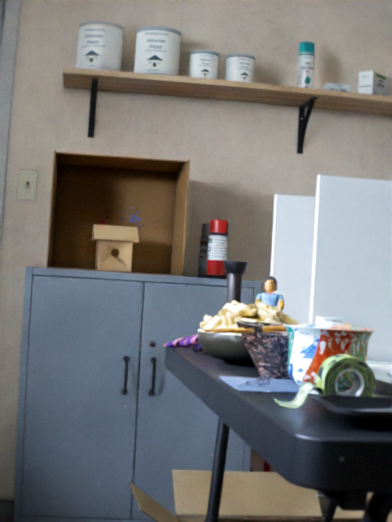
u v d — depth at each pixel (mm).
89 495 3127
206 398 1308
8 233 3581
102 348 3139
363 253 1545
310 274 1881
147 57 3446
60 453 3117
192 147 3670
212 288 3186
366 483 768
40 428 3110
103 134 3629
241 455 3191
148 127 3651
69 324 3127
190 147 3669
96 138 3626
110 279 3351
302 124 3720
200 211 3671
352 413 819
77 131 3617
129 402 3147
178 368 1677
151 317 3160
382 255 1549
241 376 1305
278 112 3714
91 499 3127
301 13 3731
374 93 3595
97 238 3316
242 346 1448
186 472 2541
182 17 3672
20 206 3587
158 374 3160
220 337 1462
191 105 3672
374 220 1548
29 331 3138
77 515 3121
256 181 3699
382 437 786
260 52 3708
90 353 3134
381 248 1549
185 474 2535
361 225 1545
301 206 1881
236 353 1456
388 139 3768
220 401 1184
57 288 3123
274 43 3716
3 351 3572
